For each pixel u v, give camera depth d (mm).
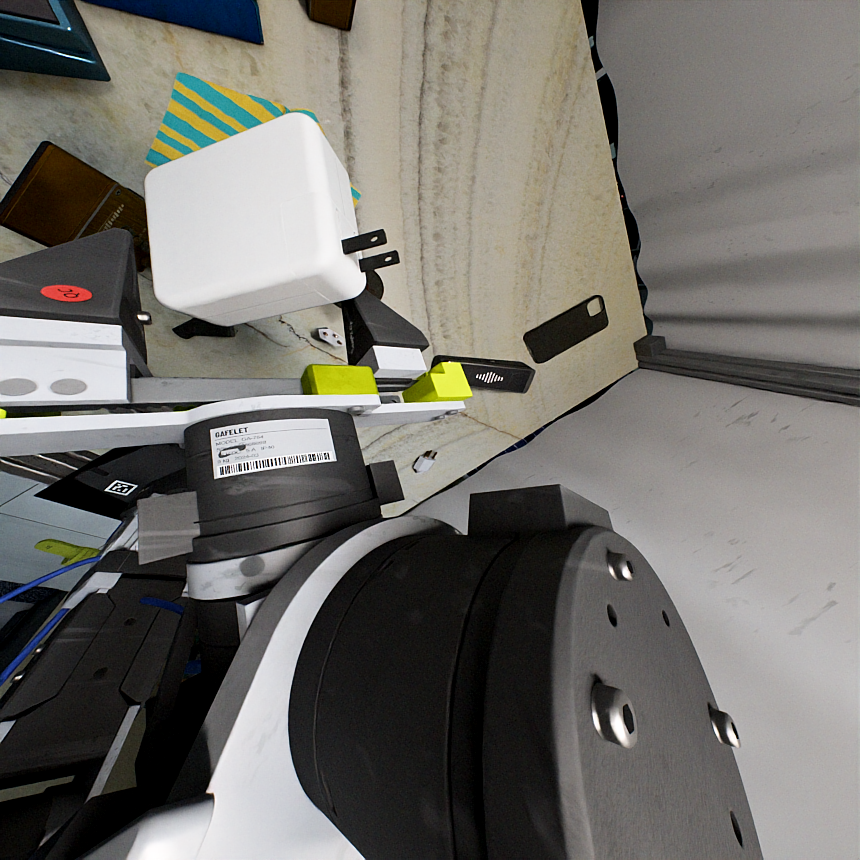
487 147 343
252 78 258
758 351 463
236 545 73
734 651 280
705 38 282
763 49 262
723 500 380
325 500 84
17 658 199
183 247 112
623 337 575
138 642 197
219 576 72
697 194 374
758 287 408
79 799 143
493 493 62
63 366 75
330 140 295
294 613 51
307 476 84
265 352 372
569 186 396
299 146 102
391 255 114
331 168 109
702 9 269
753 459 409
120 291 84
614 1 300
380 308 137
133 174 263
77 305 75
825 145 275
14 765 139
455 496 601
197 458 84
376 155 313
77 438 80
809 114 266
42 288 74
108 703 169
